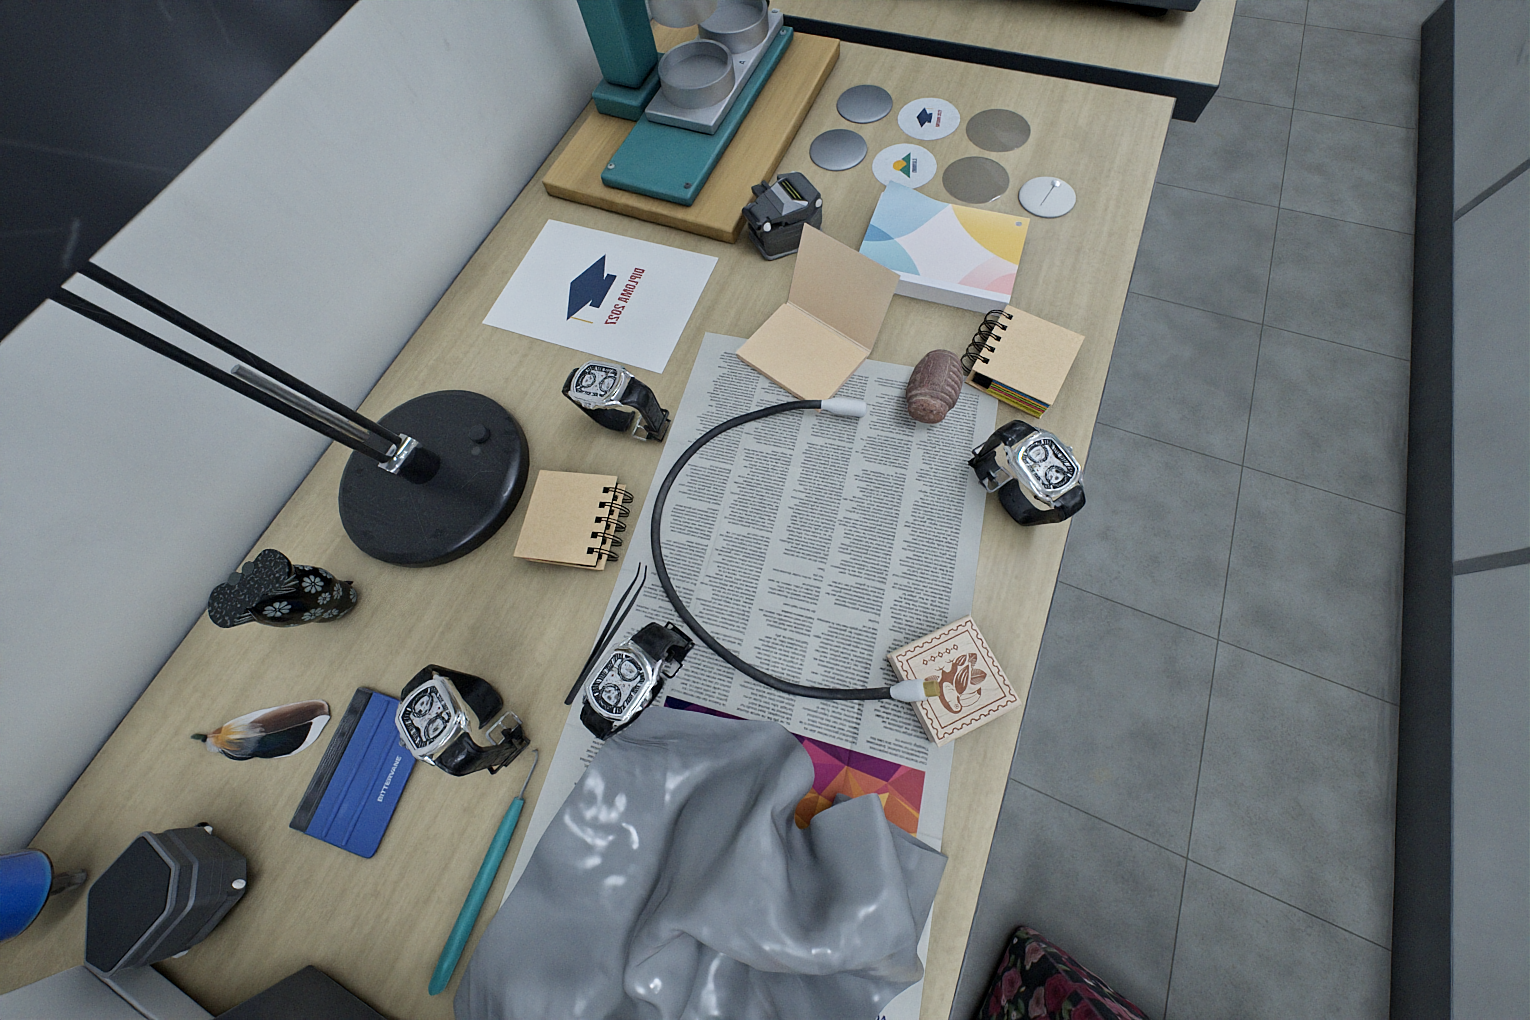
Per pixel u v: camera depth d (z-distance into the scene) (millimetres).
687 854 292
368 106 413
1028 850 984
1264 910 925
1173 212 1482
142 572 383
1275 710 1031
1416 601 1055
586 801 341
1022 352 421
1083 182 508
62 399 318
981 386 434
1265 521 1161
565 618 398
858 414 427
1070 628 1115
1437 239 1316
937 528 398
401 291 489
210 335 292
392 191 451
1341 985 882
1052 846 983
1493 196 1213
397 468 400
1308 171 1494
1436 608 1015
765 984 286
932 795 337
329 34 375
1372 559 1115
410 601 413
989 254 464
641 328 489
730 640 382
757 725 340
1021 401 420
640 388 384
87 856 366
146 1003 310
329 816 356
